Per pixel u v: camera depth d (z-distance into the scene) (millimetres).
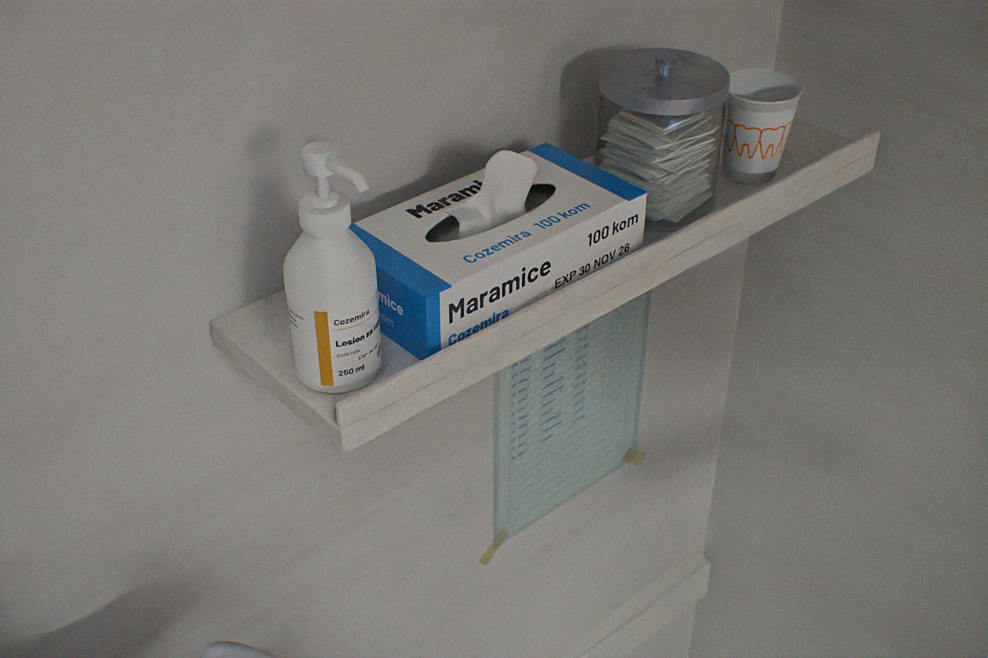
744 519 1601
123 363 882
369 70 916
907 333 1284
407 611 1267
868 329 1321
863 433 1385
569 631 1530
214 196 871
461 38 965
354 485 1119
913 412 1318
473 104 1006
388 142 961
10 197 766
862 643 1521
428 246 891
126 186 819
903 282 1262
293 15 849
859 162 1139
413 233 906
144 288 865
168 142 826
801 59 1251
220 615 1073
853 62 1206
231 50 827
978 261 1186
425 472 1183
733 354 1496
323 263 792
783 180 1060
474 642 1386
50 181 780
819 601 1551
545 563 1416
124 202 823
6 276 788
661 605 1607
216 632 1079
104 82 775
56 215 793
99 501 923
